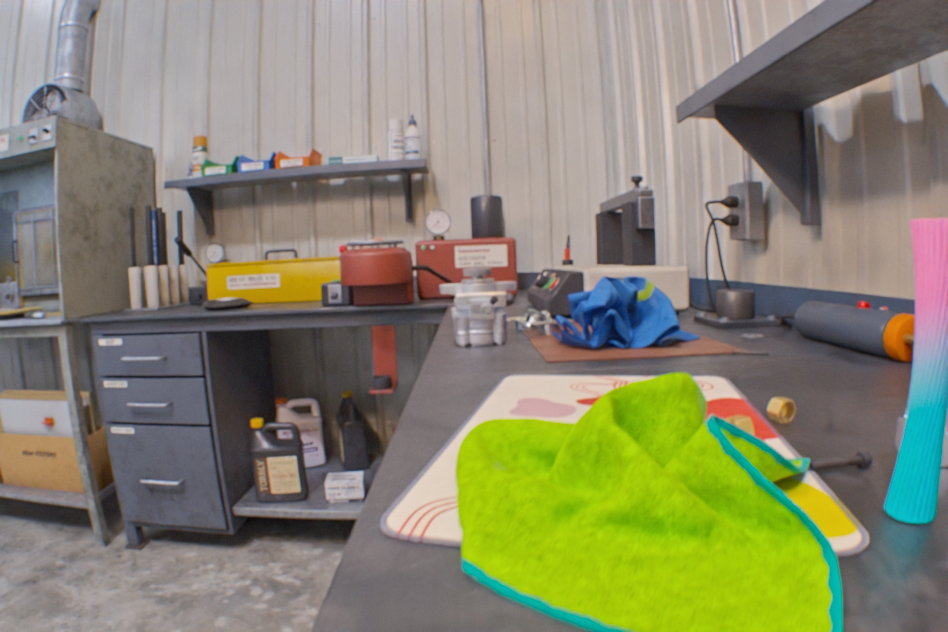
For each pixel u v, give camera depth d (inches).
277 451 68.41
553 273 48.06
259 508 67.18
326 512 66.99
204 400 63.84
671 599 6.69
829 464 10.18
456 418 16.54
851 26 17.41
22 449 68.65
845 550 7.10
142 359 61.70
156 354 63.20
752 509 7.93
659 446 9.88
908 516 7.54
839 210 29.88
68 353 63.14
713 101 28.87
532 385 20.18
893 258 25.19
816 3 28.36
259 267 75.73
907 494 7.61
